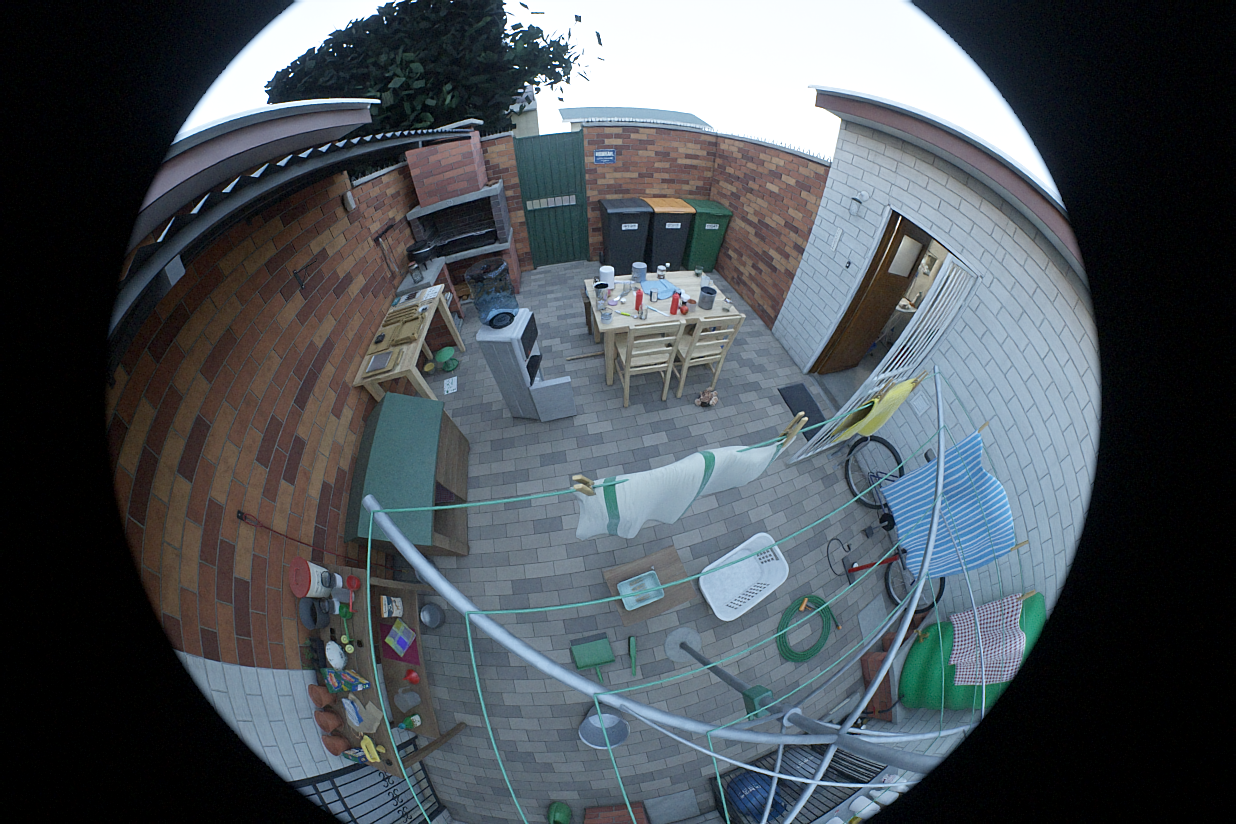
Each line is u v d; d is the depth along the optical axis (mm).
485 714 169
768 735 168
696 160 3025
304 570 656
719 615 1225
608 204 3059
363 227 1653
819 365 2559
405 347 1809
